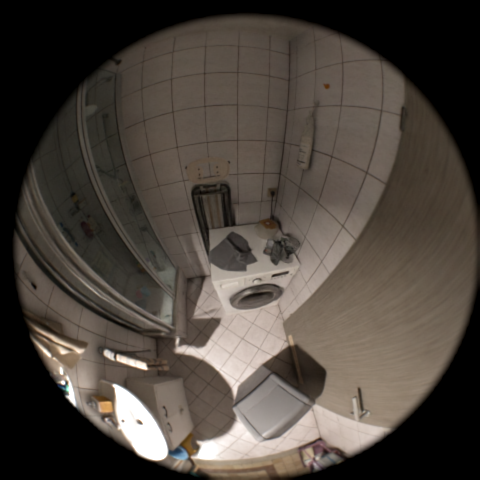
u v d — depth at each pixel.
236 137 0.715
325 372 0.518
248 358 1.083
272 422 0.262
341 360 0.423
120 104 0.266
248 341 1.210
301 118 0.524
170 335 1.004
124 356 0.400
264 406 0.369
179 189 0.885
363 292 0.377
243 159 0.840
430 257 0.126
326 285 0.618
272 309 1.464
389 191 0.238
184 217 1.069
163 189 0.845
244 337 1.240
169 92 0.370
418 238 0.165
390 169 0.220
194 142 0.676
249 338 1.233
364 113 0.200
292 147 0.714
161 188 0.834
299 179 0.747
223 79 0.392
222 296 0.985
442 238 0.086
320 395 0.483
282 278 0.982
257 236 1.065
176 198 0.929
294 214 0.900
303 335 0.855
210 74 0.346
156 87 0.305
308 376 0.695
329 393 0.413
